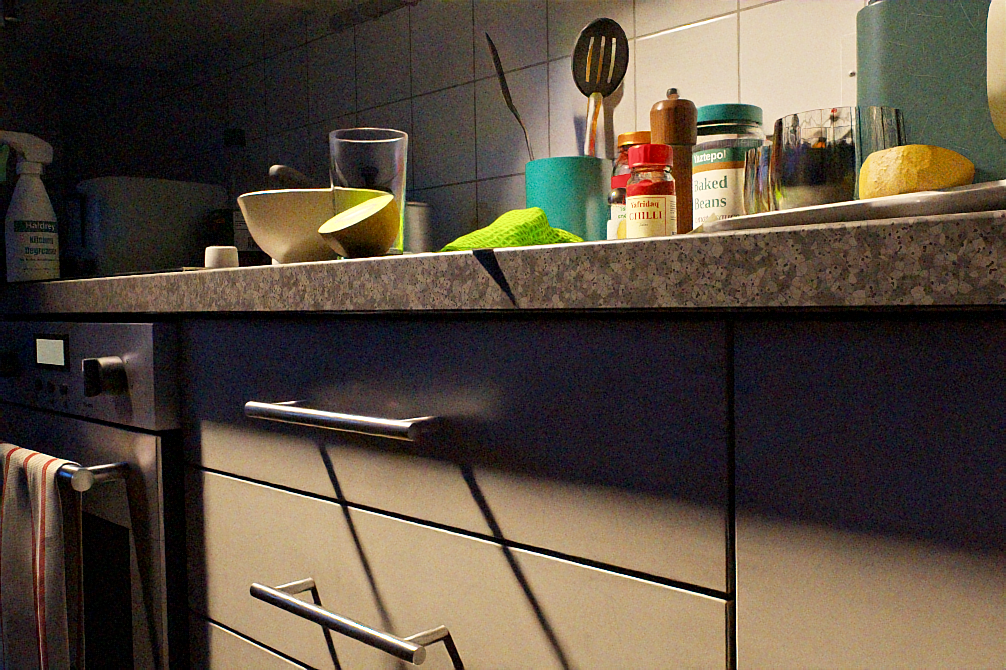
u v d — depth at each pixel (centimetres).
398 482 65.3
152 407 87.8
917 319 39.7
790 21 103.3
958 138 58.9
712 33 110.5
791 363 43.6
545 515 55.3
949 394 38.6
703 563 47.5
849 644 42.1
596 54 106.4
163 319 147.9
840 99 99.6
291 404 71.8
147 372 88.3
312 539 73.5
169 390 88.4
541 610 55.9
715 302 43.5
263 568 79.1
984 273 35.1
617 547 51.5
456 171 143.6
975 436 37.9
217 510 84.5
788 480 44.0
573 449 53.5
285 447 75.8
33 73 255.2
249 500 80.3
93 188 156.5
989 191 37.8
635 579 50.7
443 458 61.7
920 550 39.7
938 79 59.6
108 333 94.5
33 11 180.9
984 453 37.7
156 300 86.0
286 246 82.0
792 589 44.0
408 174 151.9
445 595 62.2
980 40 57.8
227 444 82.7
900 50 61.1
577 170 112.3
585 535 53.1
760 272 41.8
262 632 79.6
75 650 94.5
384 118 155.8
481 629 59.8
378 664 67.9
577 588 53.7
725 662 46.9
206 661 87.2
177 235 162.4
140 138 225.2
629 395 50.5
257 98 184.4
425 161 148.7
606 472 51.8
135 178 157.5
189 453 88.0
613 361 51.2
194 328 86.2
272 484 78.9
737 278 42.7
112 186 155.3
